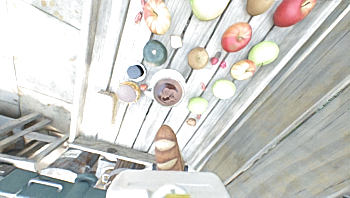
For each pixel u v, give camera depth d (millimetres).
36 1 813
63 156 1057
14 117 1228
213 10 216
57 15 854
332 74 242
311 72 278
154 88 274
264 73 321
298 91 287
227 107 406
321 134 221
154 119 405
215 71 355
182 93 286
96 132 415
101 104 313
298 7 228
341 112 209
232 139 418
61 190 363
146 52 257
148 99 365
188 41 295
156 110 388
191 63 275
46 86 1101
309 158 222
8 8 818
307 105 259
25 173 342
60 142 1125
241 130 398
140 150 475
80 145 377
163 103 296
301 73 298
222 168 405
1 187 299
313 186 204
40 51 960
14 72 1021
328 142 209
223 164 408
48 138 1117
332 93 235
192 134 456
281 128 288
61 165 971
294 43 275
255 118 367
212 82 356
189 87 357
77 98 313
